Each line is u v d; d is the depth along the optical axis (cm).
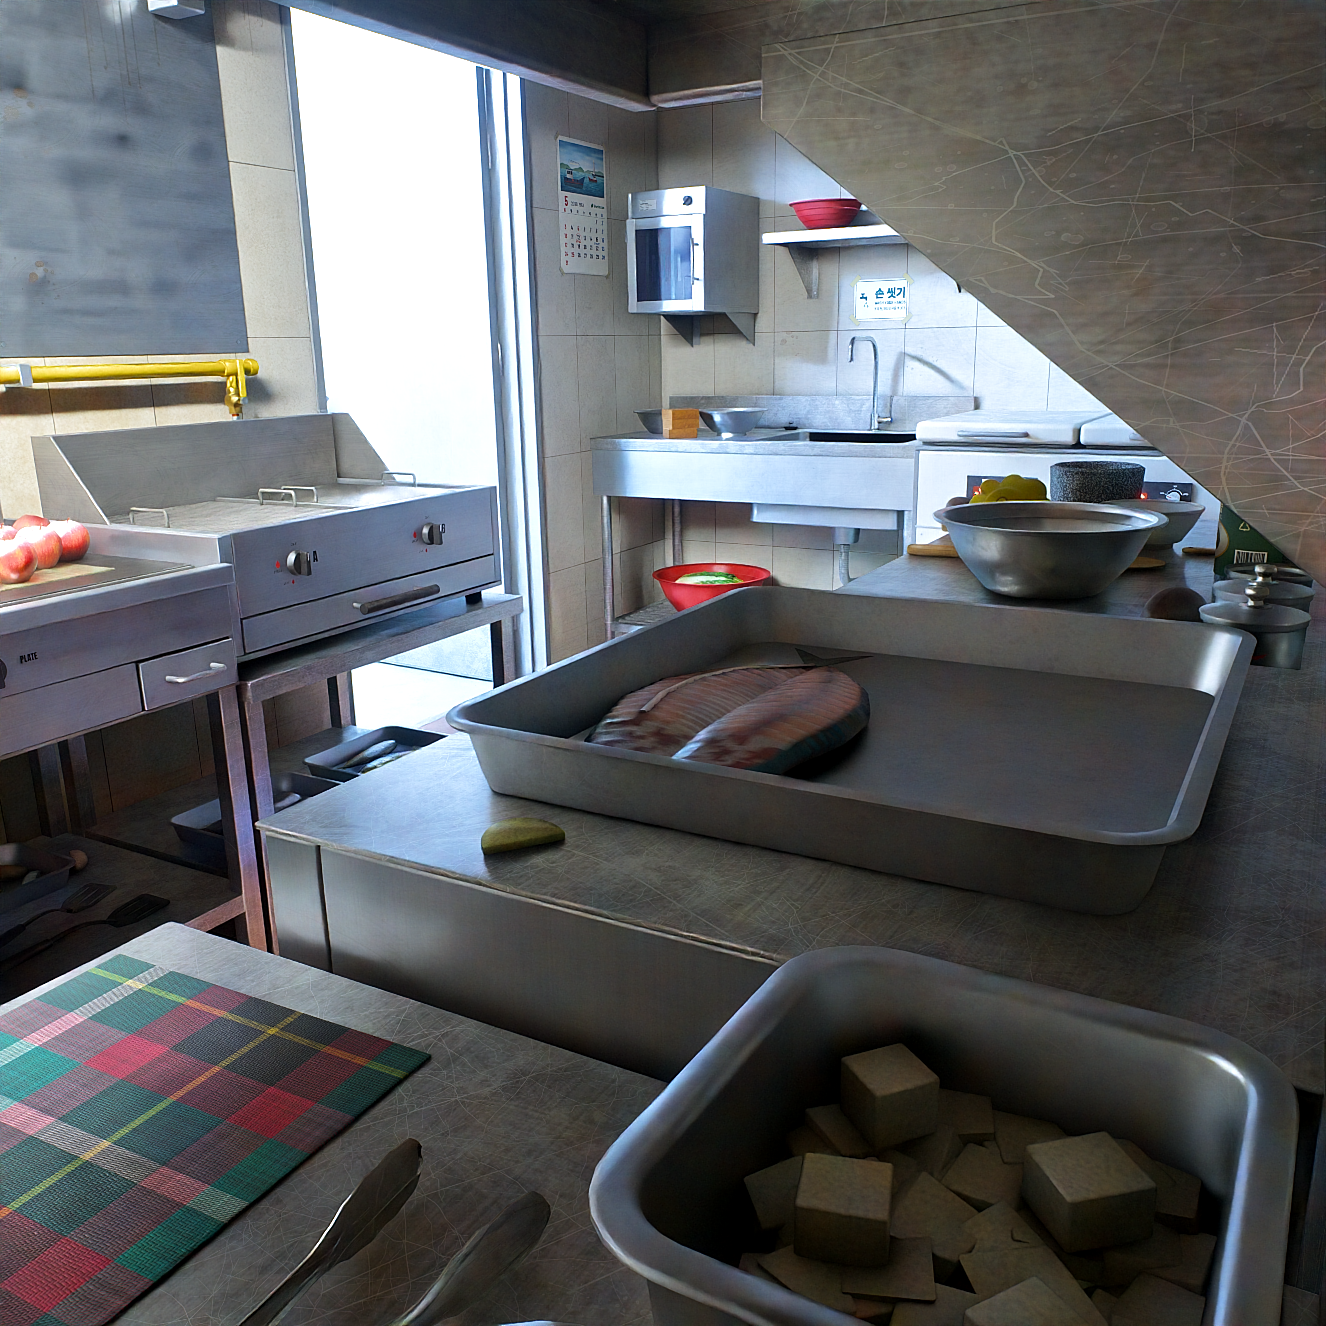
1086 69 27.0
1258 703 79.1
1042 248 28.4
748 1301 26.8
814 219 393.0
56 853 225.9
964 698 81.2
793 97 30.5
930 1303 31.7
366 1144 47.8
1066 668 86.3
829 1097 41.9
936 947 48.3
